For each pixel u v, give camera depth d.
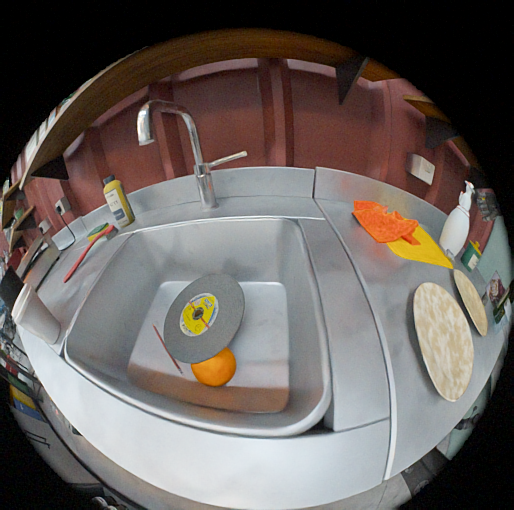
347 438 0.090
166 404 0.158
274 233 0.362
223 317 0.328
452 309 0.129
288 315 0.410
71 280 0.285
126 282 0.361
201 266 0.464
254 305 0.447
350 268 0.225
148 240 0.395
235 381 0.323
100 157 0.298
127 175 0.404
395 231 0.253
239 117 0.283
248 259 0.431
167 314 0.407
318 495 0.050
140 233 0.373
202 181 0.330
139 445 0.091
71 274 0.293
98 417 0.100
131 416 0.112
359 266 0.226
